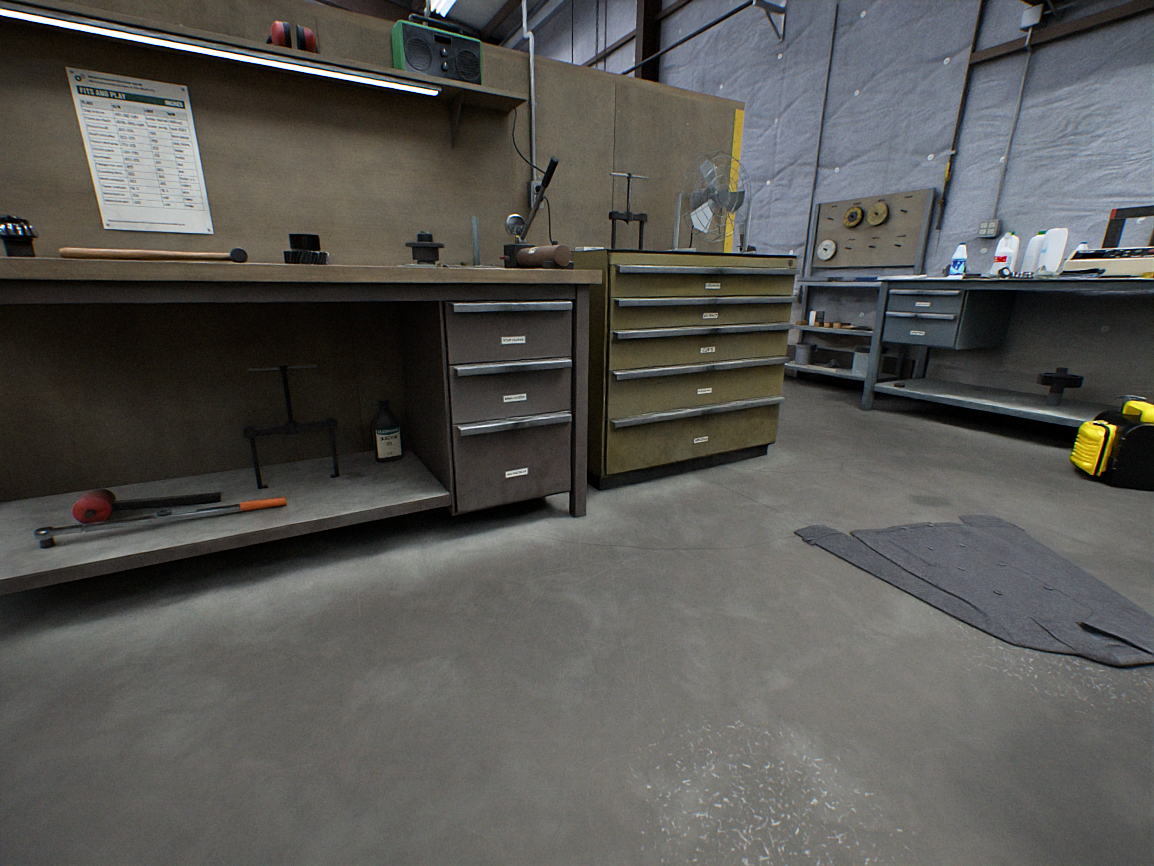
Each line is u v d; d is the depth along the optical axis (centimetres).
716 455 259.4
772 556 175.6
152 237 174.4
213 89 173.0
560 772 98.4
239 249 137.1
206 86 172.0
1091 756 103.5
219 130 176.1
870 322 438.0
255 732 106.9
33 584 130.6
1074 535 192.5
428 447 197.3
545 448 189.7
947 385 369.8
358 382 218.1
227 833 87.9
